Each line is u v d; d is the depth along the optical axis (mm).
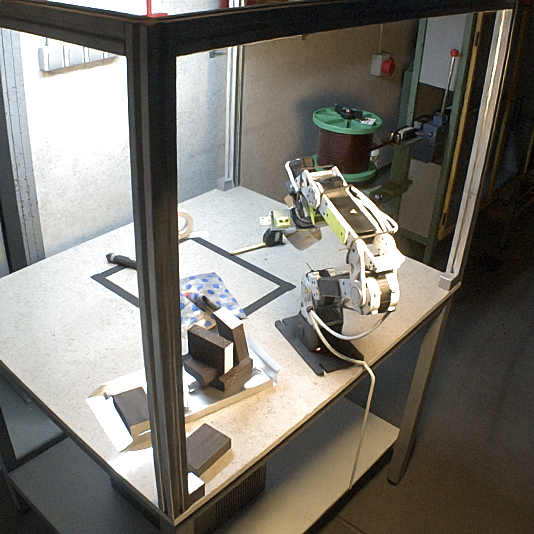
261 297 1617
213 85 2314
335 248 1858
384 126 3442
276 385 1331
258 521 1749
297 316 1536
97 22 653
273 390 1317
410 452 2307
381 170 3422
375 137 3410
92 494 1789
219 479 1101
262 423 1231
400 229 2818
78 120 1914
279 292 1641
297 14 766
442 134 2461
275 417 1247
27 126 1772
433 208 2659
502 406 2538
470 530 1989
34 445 2226
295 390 1320
